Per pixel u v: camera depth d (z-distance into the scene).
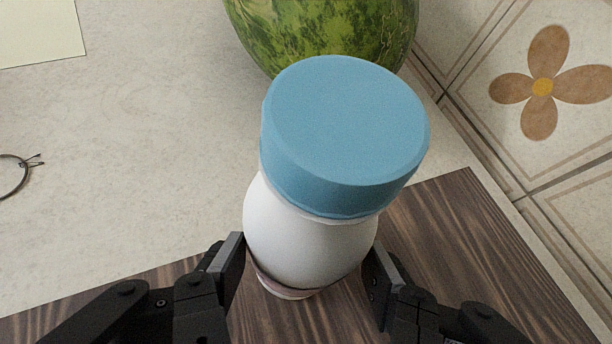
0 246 0.191
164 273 0.194
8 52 0.274
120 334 0.078
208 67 0.301
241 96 0.286
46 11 0.310
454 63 0.309
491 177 0.275
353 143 0.057
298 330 0.187
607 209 0.216
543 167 0.251
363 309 0.199
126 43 0.303
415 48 0.357
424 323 0.077
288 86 0.062
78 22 0.308
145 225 0.210
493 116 0.282
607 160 0.208
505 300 0.215
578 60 0.208
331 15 0.168
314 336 0.186
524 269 0.230
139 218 0.212
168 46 0.309
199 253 0.203
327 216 0.064
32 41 0.286
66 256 0.193
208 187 0.231
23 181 0.213
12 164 0.220
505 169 0.285
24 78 0.262
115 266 0.193
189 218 0.216
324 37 0.174
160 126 0.255
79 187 0.218
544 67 0.230
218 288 0.094
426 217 0.242
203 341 0.062
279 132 0.056
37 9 0.310
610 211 0.214
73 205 0.210
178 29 0.325
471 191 0.262
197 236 0.210
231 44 0.324
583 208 0.230
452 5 0.293
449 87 0.323
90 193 0.216
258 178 0.102
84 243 0.198
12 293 0.178
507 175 0.285
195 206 0.222
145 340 0.081
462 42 0.293
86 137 0.240
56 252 0.193
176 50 0.307
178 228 0.212
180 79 0.287
